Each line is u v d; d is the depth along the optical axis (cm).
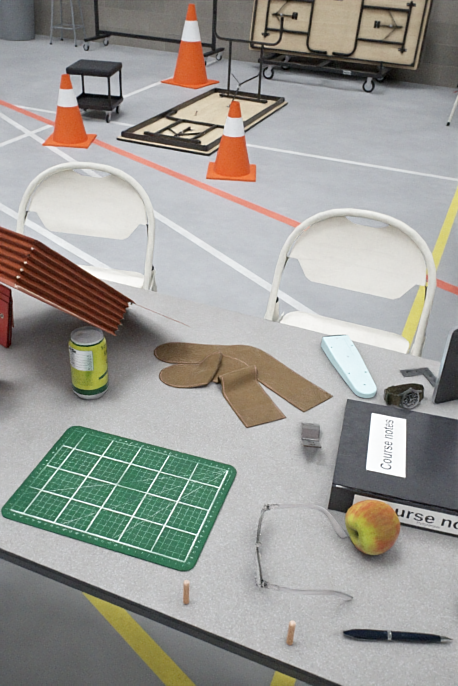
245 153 447.0
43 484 104.0
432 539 98.8
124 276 227.5
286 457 112.1
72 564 92.0
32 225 368.6
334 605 88.6
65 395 123.3
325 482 107.6
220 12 779.7
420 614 88.1
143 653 161.4
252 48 743.4
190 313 150.3
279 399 125.4
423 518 99.0
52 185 219.1
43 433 114.2
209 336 142.6
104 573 91.1
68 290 114.4
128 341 139.5
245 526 99.2
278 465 110.4
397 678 80.5
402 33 684.4
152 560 92.9
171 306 152.5
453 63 714.1
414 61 685.2
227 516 100.6
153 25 816.9
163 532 97.2
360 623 86.5
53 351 135.1
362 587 91.2
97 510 100.1
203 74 674.1
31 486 103.5
